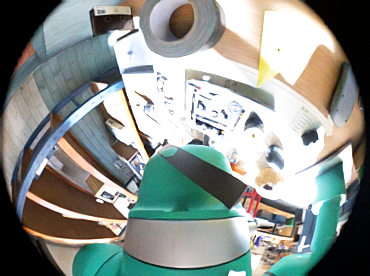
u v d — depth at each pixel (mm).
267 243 2357
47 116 357
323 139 101
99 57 589
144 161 1082
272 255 1579
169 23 132
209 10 68
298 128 137
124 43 201
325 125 87
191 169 60
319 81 63
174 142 411
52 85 339
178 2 83
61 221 386
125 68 266
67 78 436
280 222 1534
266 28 71
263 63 114
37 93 234
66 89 471
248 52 117
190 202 50
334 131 71
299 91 102
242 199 1890
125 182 1640
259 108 149
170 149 83
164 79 238
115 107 578
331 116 62
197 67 181
